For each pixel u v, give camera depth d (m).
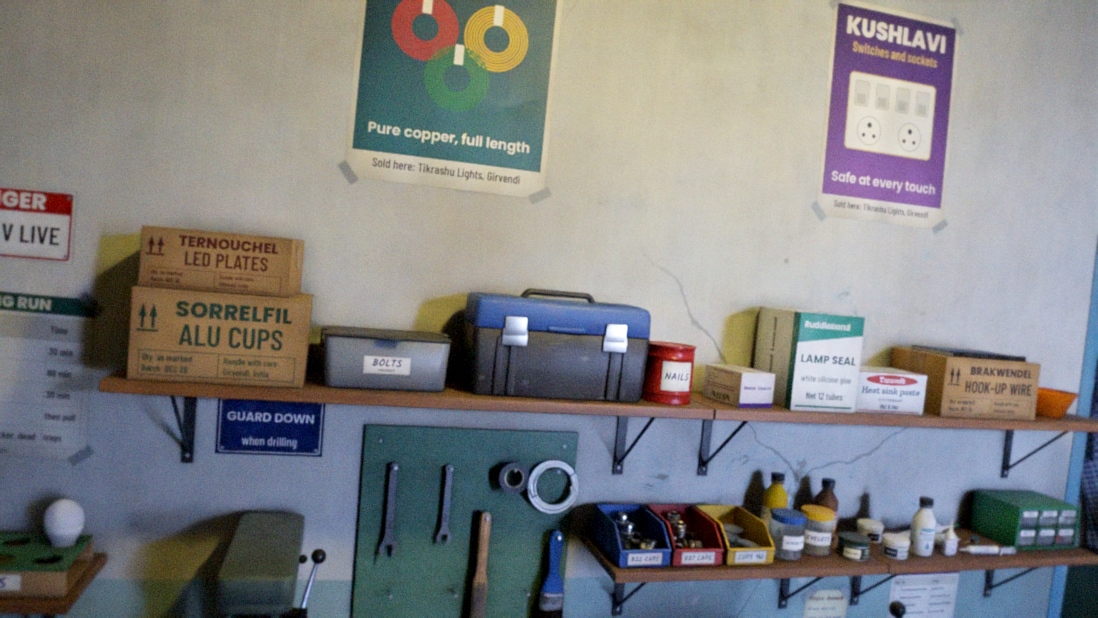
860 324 1.547
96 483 1.386
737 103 1.658
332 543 1.505
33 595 1.194
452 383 1.478
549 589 1.575
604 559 1.490
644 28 1.593
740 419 1.466
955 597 1.910
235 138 1.407
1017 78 1.847
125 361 1.385
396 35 1.466
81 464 1.378
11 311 1.329
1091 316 1.963
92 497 1.386
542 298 1.495
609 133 1.589
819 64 1.703
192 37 1.375
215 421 1.433
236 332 1.239
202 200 1.400
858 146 1.742
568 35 1.553
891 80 1.752
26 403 1.345
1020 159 1.865
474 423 1.560
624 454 1.604
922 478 1.855
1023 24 1.841
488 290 1.548
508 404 1.348
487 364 1.371
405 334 1.399
